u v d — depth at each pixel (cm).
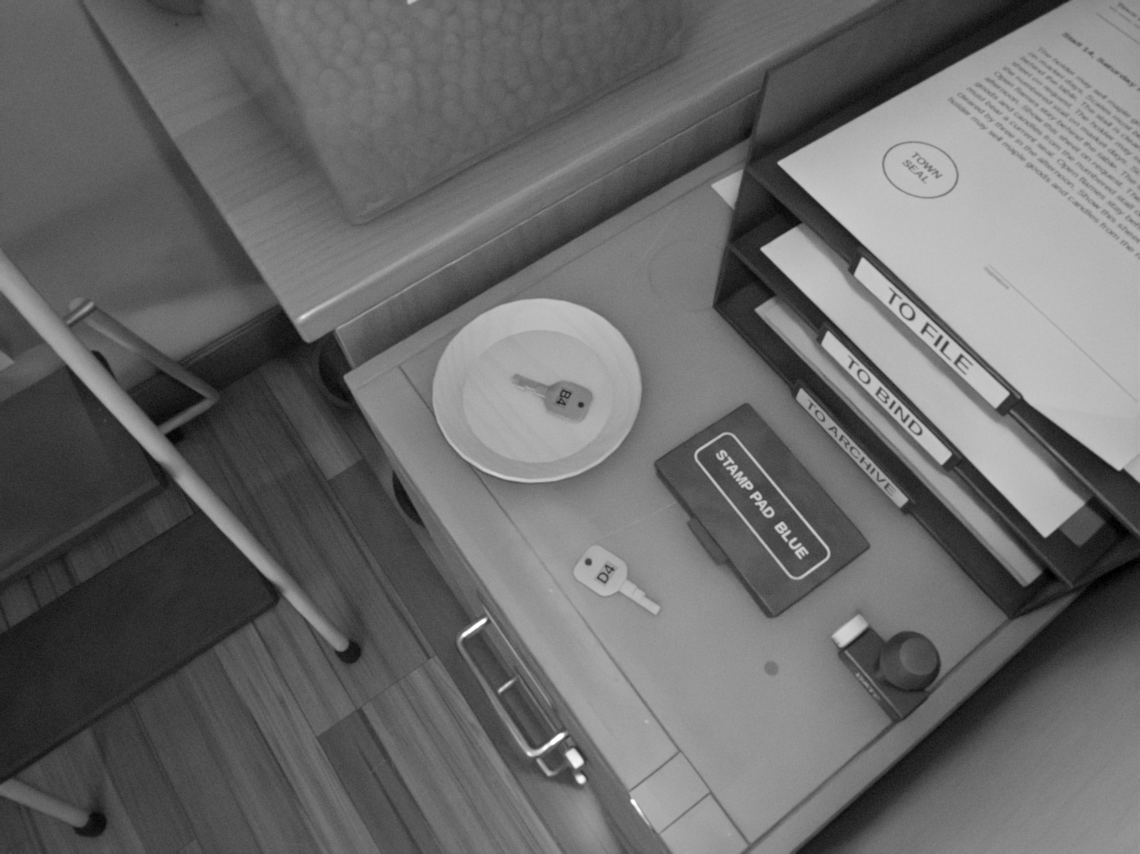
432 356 53.5
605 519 48.3
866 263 38.0
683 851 40.3
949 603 45.6
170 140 97.0
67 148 89.8
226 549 98.6
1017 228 39.7
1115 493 33.8
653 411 51.4
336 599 118.3
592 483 49.3
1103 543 39.3
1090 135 42.4
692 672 44.3
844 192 40.9
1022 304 37.7
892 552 47.0
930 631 44.9
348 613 117.4
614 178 58.2
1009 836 25.9
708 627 45.3
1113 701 30.0
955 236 39.5
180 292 115.7
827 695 43.5
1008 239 39.4
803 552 45.5
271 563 95.3
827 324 43.7
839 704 43.3
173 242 108.5
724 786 41.7
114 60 85.7
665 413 51.3
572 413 50.7
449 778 107.2
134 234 103.7
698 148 61.9
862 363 42.7
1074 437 35.0
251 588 96.3
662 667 44.4
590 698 43.8
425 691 112.3
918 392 43.0
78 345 68.3
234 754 109.0
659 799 41.5
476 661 64.9
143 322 115.5
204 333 124.6
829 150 42.1
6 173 87.4
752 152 41.4
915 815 36.2
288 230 52.2
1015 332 37.0
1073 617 48.9
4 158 86.1
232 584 96.6
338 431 130.5
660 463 48.1
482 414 51.0
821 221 40.5
